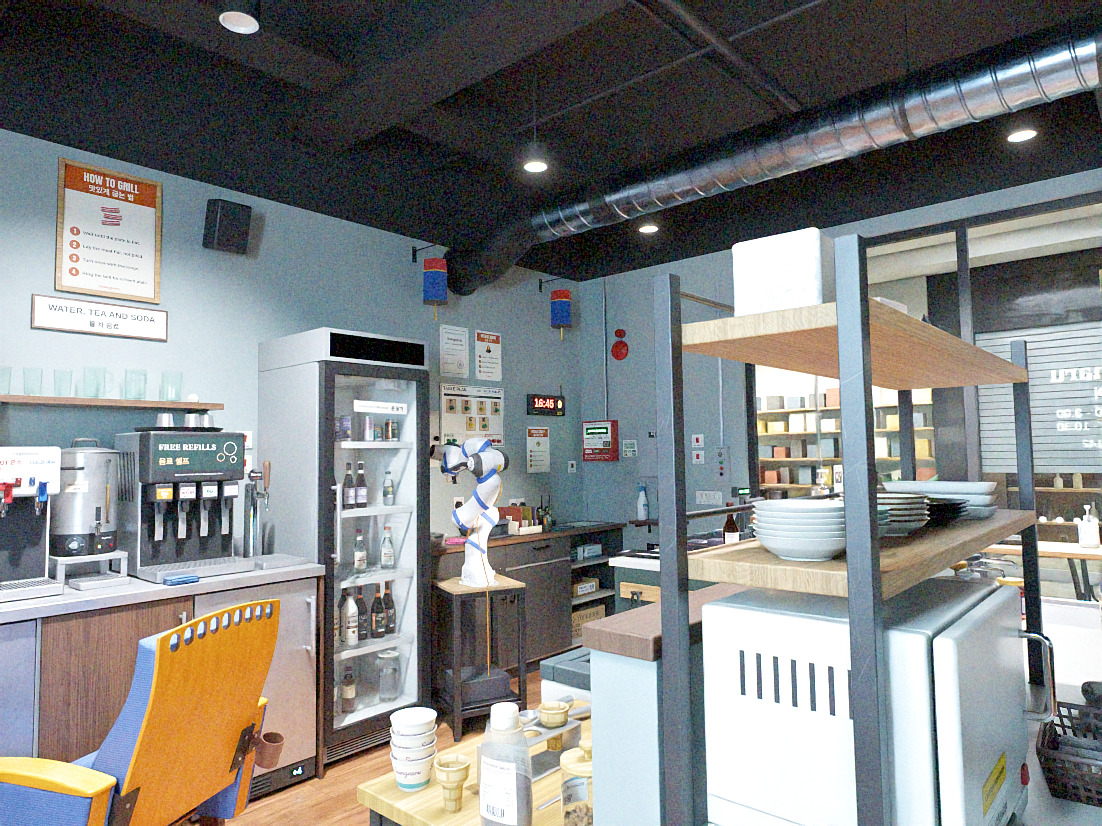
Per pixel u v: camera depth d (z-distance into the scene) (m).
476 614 4.104
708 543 3.168
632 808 0.864
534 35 2.897
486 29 2.851
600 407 5.422
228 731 2.154
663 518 0.852
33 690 2.336
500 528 4.522
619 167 4.790
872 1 3.113
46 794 1.749
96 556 2.759
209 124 3.507
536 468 5.113
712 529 4.765
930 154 3.964
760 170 3.242
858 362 0.710
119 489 3.001
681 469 0.856
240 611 2.095
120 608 2.526
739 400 4.669
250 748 2.308
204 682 1.970
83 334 3.057
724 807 0.823
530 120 4.144
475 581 3.601
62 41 3.056
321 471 3.189
